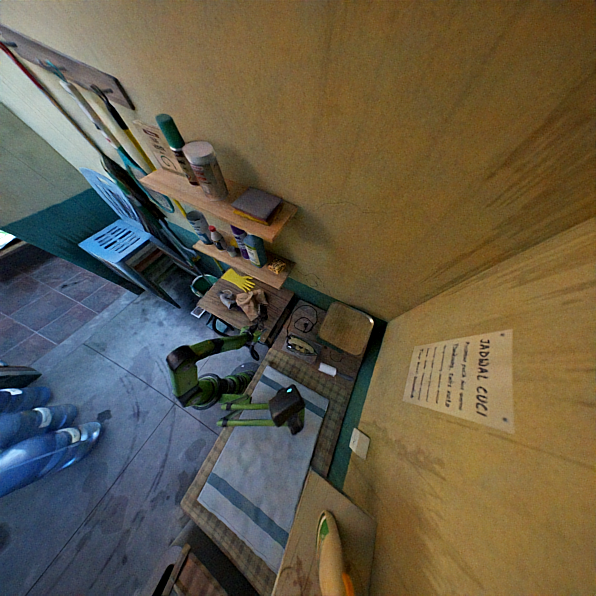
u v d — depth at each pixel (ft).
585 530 0.793
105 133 2.607
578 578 0.781
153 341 6.304
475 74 1.010
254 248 2.610
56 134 3.723
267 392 3.270
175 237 5.063
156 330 6.482
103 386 5.706
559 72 0.945
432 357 1.804
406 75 1.089
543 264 1.326
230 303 3.930
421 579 1.198
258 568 2.481
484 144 1.155
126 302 6.963
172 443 5.068
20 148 4.044
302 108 1.401
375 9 1.006
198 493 2.746
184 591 2.375
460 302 1.822
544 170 1.154
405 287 2.365
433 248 1.771
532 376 1.073
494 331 1.372
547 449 0.925
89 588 4.207
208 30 1.375
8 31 2.315
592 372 0.917
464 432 1.248
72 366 5.974
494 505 1.007
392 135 1.281
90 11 1.727
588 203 1.201
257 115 1.589
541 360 1.074
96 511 4.609
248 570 2.476
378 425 2.146
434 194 1.430
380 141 1.330
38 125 3.796
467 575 1.022
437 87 1.075
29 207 4.354
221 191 2.074
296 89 1.342
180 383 1.915
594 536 0.777
